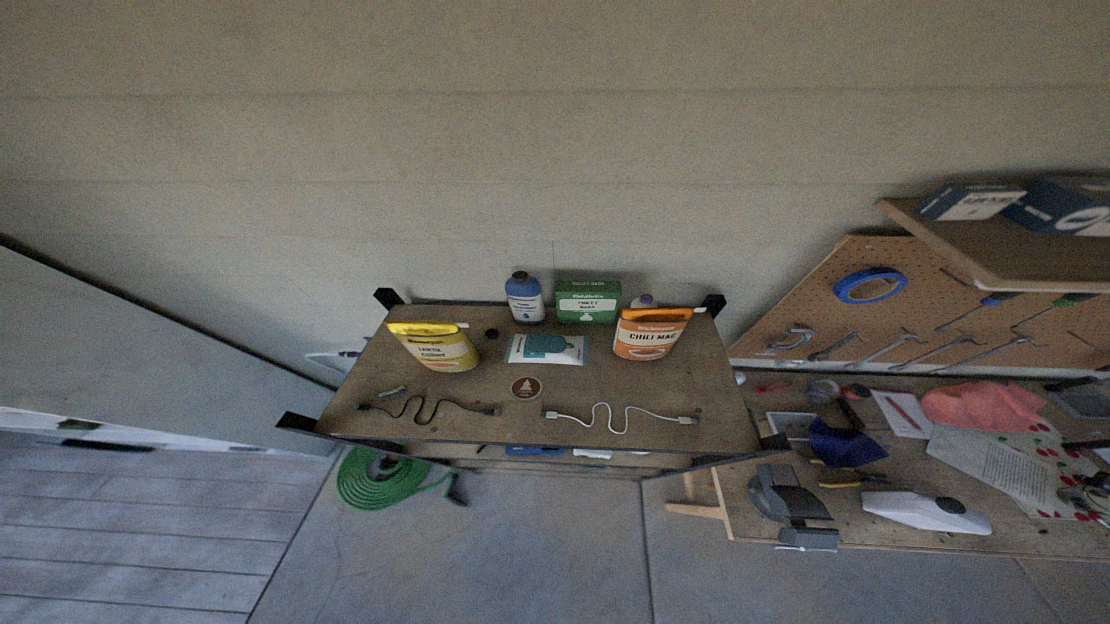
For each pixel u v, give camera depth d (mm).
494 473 1741
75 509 1647
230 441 1294
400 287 901
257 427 1402
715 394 688
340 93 463
